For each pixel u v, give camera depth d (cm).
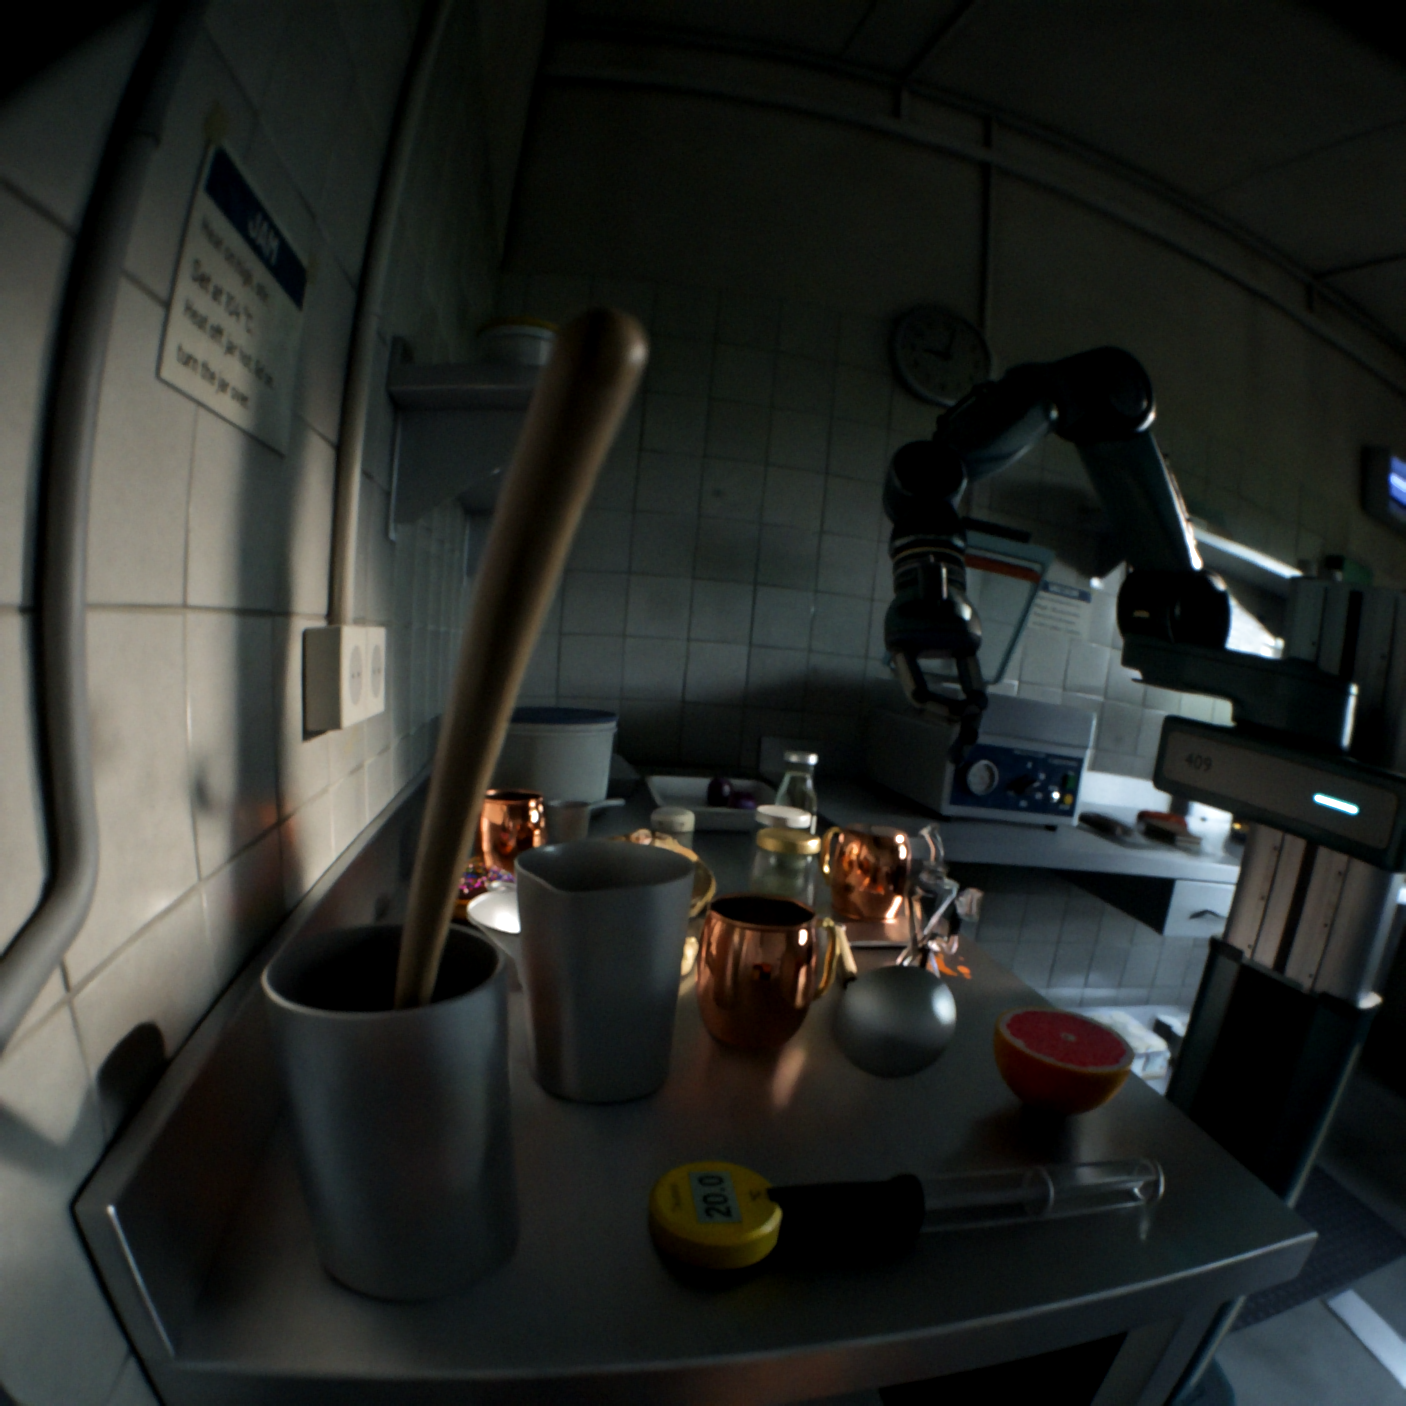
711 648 185.9
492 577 16.4
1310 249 142.2
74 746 22.7
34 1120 22.6
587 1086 51.9
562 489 14.8
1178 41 76.1
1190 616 64.9
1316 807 56.3
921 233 147.0
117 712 28.0
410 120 40.4
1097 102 111.5
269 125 22.6
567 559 170.0
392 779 95.9
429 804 22.3
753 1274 39.3
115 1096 29.3
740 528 174.9
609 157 126.0
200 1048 36.4
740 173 133.4
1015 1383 104.7
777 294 150.5
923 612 56.7
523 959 51.0
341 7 21.2
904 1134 52.4
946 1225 42.7
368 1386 30.6
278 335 35.2
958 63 109.6
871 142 132.5
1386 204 100.8
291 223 31.2
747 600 182.6
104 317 16.4
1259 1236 43.0
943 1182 47.7
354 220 41.3
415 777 110.8
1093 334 165.0
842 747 200.5
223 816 42.1
